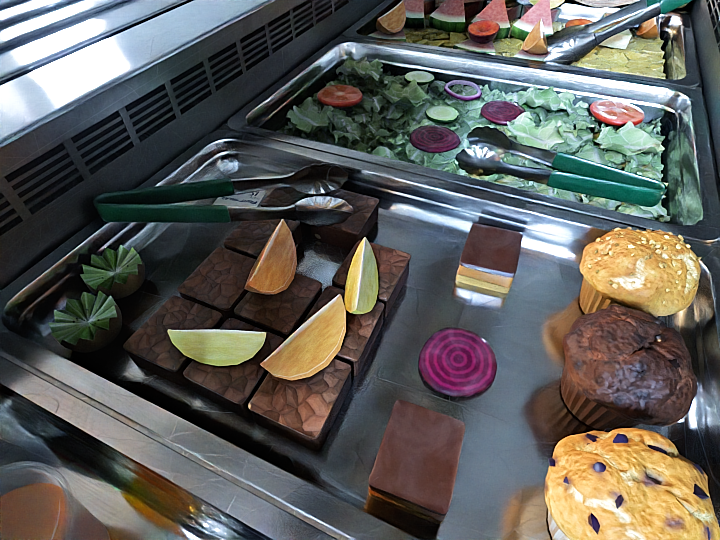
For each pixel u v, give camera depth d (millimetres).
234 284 365
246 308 346
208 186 416
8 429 333
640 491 201
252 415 310
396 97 616
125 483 297
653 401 246
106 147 401
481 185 429
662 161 541
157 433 265
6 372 296
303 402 291
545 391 317
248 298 353
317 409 287
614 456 213
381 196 460
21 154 336
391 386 323
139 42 451
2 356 309
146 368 335
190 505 257
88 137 382
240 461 252
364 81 678
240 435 300
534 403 311
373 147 540
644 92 576
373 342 350
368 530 227
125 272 381
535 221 404
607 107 567
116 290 368
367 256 352
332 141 557
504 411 308
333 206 390
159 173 457
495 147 501
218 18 498
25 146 337
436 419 280
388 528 227
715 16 618
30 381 291
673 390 244
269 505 236
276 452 291
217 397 307
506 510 265
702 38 645
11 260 353
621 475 205
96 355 348
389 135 574
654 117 586
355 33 727
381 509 265
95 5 544
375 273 356
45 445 322
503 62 632
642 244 312
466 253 383
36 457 318
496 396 316
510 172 459
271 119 585
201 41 465
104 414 274
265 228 411
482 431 298
